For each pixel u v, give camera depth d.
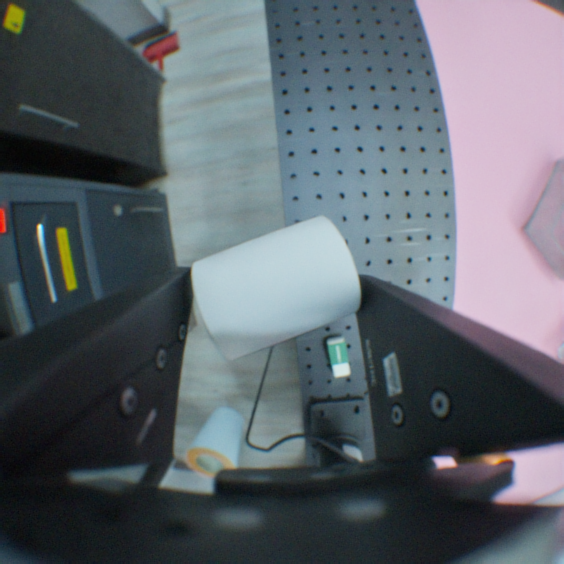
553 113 0.199
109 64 0.545
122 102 0.650
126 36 0.788
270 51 0.227
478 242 0.257
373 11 0.201
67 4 0.300
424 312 0.059
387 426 0.070
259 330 0.089
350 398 0.314
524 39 0.175
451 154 0.238
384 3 0.195
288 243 0.091
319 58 0.225
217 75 0.908
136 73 0.694
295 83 0.236
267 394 1.246
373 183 0.256
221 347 0.089
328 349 0.305
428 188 0.251
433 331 0.055
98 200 0.626
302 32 0.218
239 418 1.268
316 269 0.087
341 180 0.258
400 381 0.067
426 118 0.231
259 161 0.993
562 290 0.256
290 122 0.247
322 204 0.266
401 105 0.231
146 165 0.833
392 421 0.067
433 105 0.226
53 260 0.469
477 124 0.224
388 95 0.230
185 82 0.922
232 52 0.876
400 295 0.075
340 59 0.224
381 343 0.081
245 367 1.217
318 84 0.234
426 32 0.200
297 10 0.211
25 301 0.380
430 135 0.236
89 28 0.412
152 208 0.866
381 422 0.074
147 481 1.162
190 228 1.080
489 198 0.243
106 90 0.562
